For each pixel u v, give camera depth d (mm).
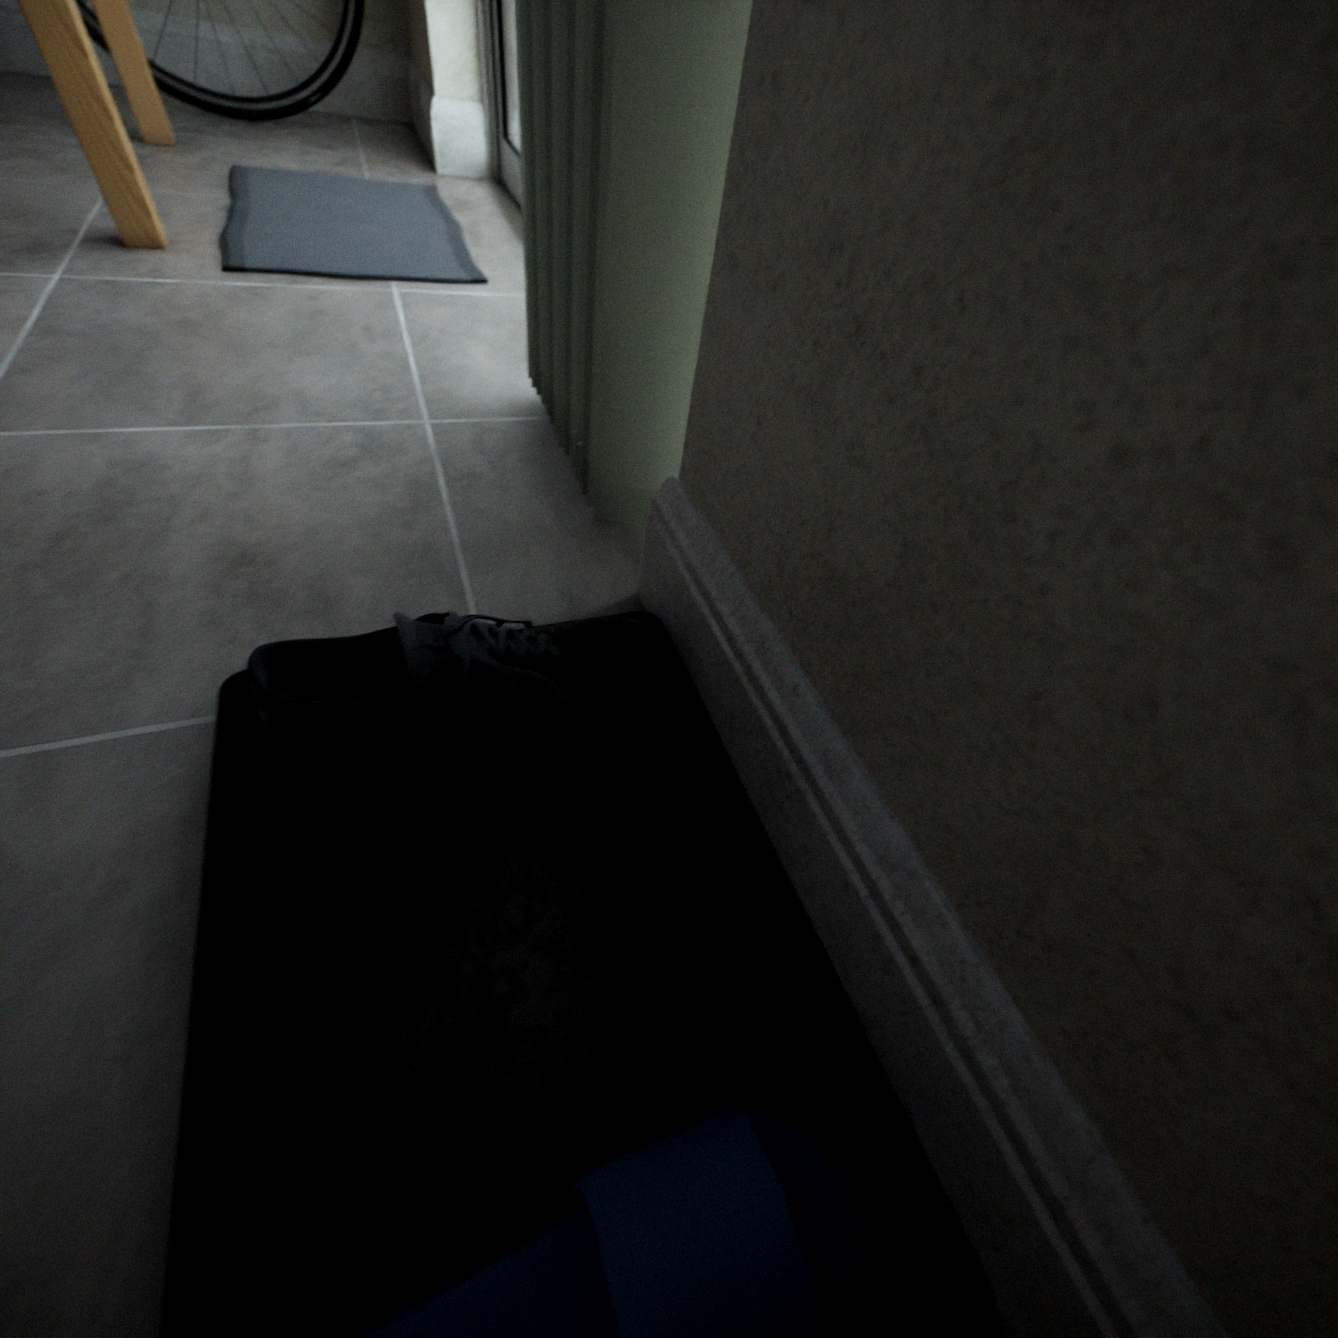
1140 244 189
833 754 381
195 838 421
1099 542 216
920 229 262
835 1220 323
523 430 831
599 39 442
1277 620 174
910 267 271
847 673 367
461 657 422
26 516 585
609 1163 315
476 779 479
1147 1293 241
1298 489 165
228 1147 319
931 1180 340
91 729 459
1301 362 160
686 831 478
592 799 485
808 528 378
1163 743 208
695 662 539
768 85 337
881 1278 328
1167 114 177
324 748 416
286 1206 309
